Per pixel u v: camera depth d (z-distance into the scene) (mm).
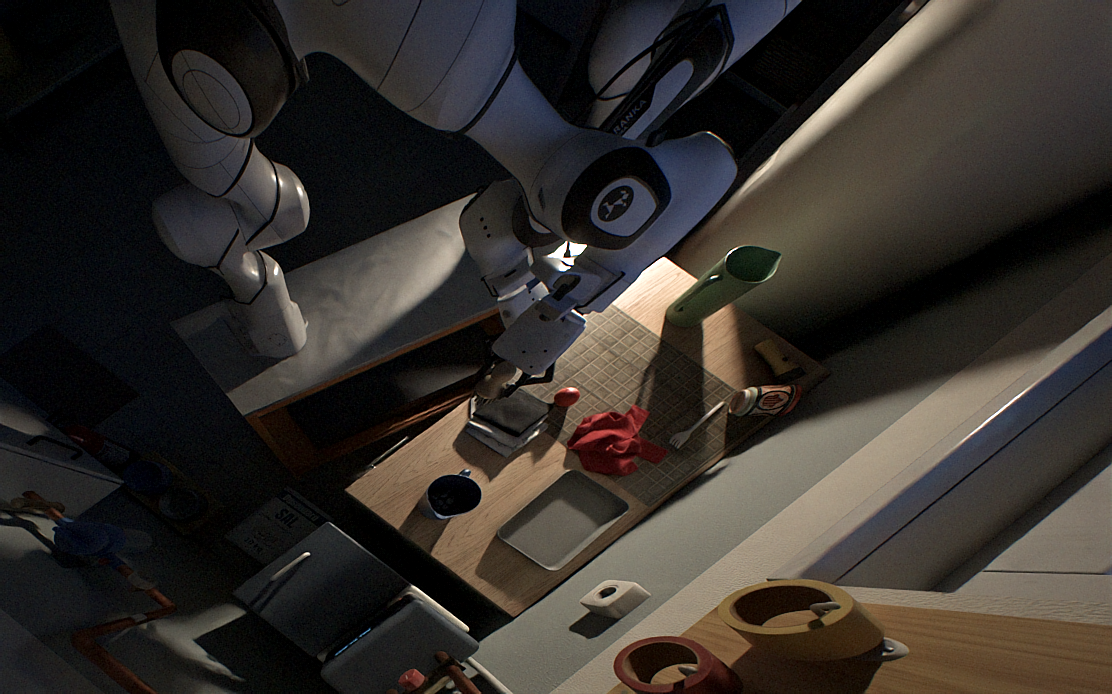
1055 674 243
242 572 1790
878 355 876
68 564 824
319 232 1919
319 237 1916
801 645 333
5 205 1930
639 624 585
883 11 1111
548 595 900
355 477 1824
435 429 940
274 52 298
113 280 1900
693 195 390
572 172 387
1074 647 248
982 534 429
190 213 555
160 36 294
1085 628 253
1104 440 437
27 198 1933
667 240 427
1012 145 614
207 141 425
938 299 934
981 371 583
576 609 754
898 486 442
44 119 1966
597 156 367
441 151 1952
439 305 942
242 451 1834
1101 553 340
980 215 707
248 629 1219
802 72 1769
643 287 968
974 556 426
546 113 393
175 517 1565
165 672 730
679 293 967
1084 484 417
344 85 1980
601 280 468
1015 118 592
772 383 949
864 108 701
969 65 591
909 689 285
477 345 1540
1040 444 437
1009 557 385
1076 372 443
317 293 944
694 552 660
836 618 316
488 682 706
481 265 688
